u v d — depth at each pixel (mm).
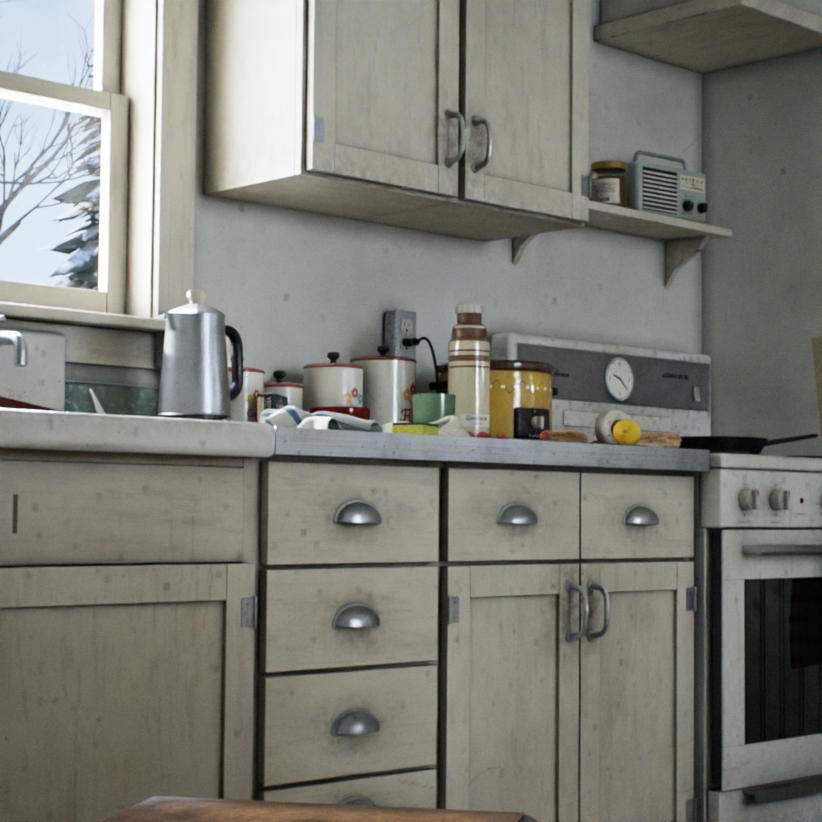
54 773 2410
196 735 2582
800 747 3563
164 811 1870
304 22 3164
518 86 3544
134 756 2504
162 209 3274
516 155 3533
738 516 3446
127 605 2504
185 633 2574
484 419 3376
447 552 2954
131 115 3341
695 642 3438
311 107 3146
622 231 4231
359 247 3646
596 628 3216
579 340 4019
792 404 4257
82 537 2468
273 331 3476
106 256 3302
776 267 4309
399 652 2865
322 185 3255
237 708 2627
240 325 3418
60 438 2380
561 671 3144
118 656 2490
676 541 3393
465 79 3426
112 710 2480
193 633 2584
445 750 2936
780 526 3547
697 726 3425
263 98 3235
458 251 3854
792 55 4302
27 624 2389
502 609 3053
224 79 3327
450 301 3831
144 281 3284
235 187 3286
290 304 3509
